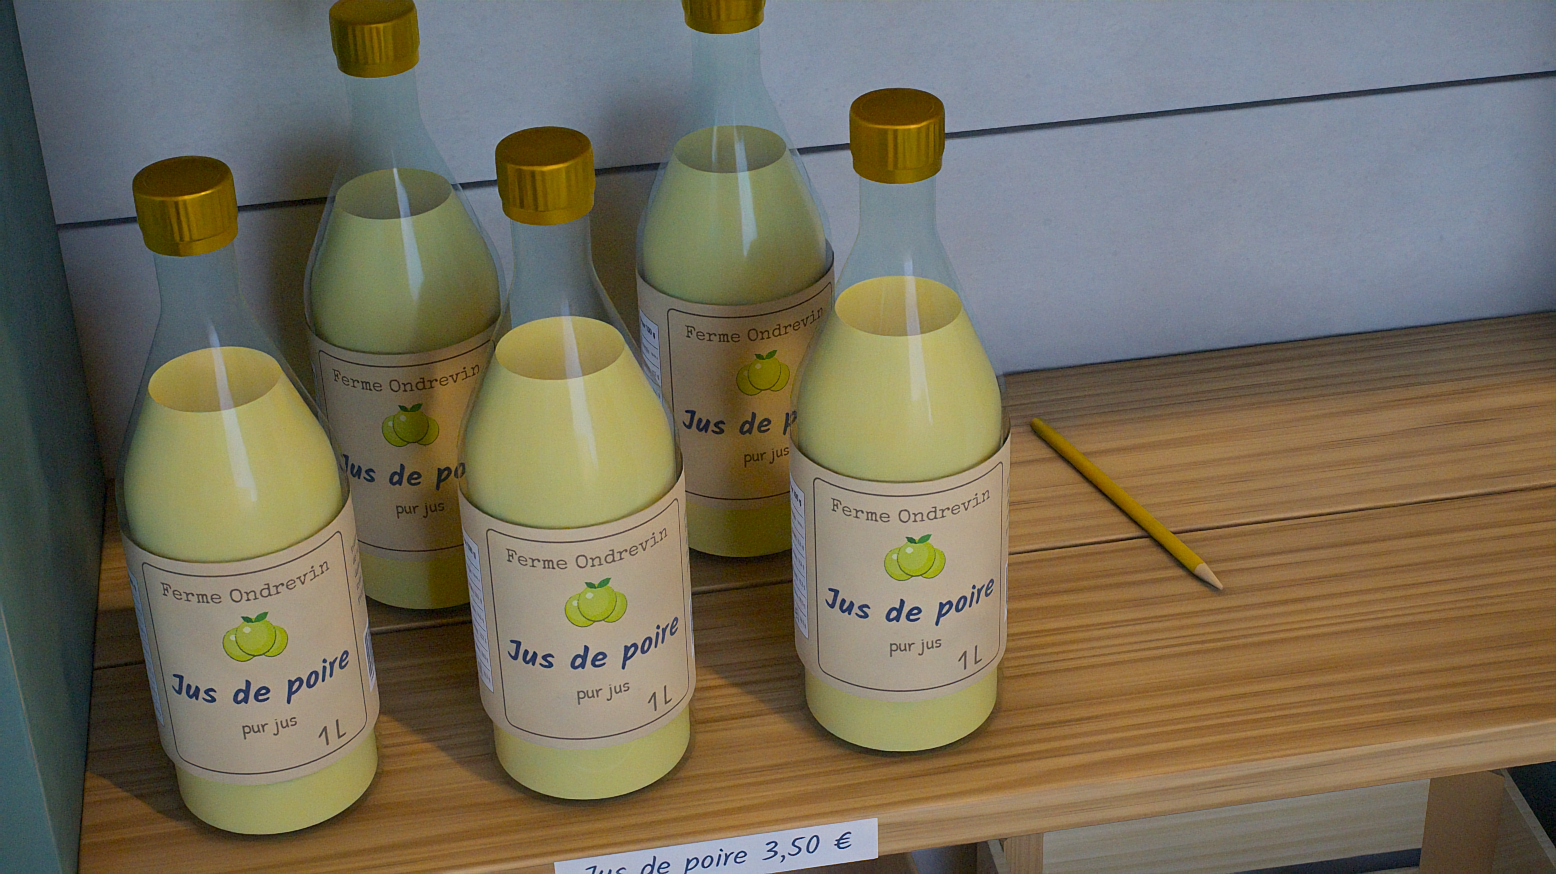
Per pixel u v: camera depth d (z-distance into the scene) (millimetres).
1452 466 1265
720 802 1068
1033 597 1184
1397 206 1346
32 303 1108
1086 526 1230
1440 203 1349
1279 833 1507
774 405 1164
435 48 1209
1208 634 1156
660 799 1071
